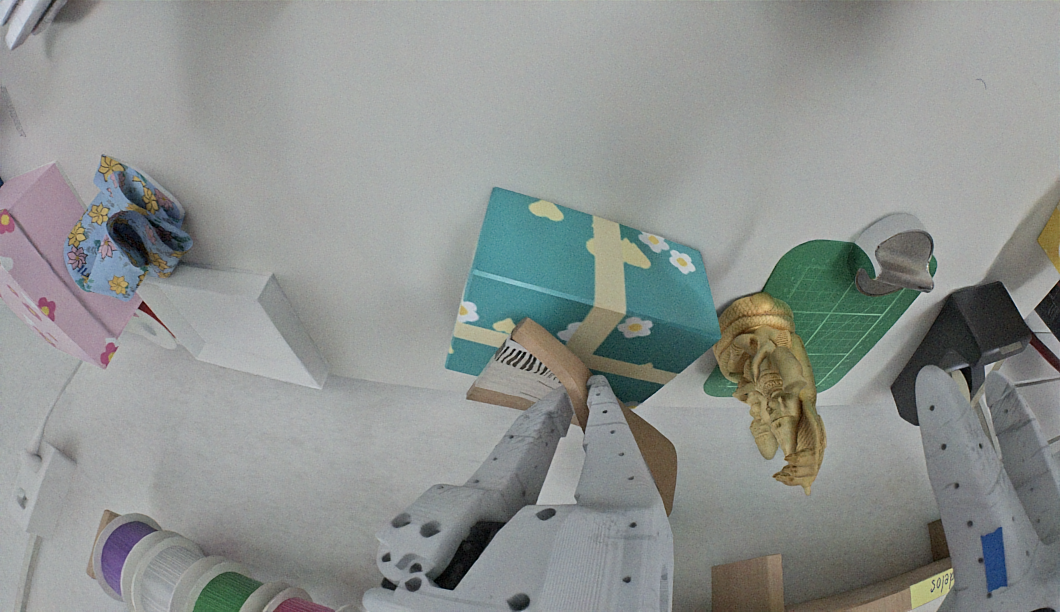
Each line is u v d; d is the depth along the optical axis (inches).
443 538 3.15
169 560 6.67
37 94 5.26
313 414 13.74
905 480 10.48
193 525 10.37
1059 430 8.36
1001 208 5.16
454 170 7.05
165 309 11.52
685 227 7.41
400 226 8.22
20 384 13.03
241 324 12.14
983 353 6.00
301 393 14.31
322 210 8.07
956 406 2.13
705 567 9.94
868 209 6.28
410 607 2.55
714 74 5.13
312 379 12.57
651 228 7.55
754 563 7.63
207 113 6.26
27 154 6.79
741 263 7.91
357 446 12.99
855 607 5.23
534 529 2.94
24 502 7.83
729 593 8.31
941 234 6.21
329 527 11.02
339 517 11.27
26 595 5.53
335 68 5.64
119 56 5.04
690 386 12.05
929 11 3.24
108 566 5.82
